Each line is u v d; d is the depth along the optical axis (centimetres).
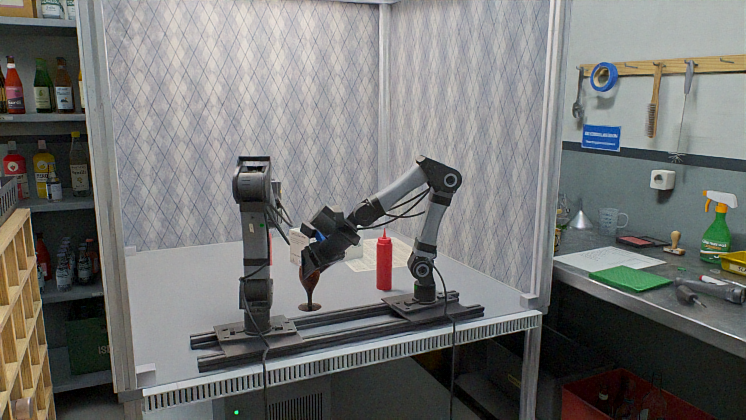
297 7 229.5
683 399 199.8
